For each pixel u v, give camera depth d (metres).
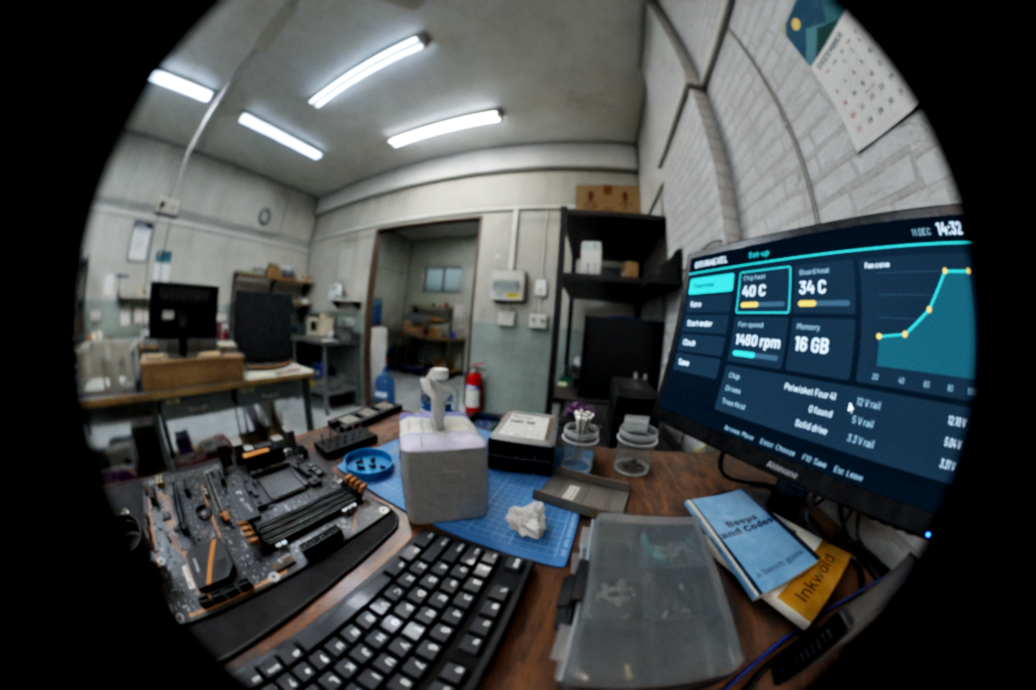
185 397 0.439
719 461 0.250
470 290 5.360
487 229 2.394
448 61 1.125
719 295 0.299
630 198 1.230
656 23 0.535
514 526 0.227
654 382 1.207
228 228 1.642
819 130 0.149
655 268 1.570
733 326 0.266
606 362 1.264
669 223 1.050
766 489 0.250
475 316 2.426
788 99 0.185
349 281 2.851
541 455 0.362
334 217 2.979
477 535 0.221
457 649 0.077
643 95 1.320
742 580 0.102
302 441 0.318
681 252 0.897
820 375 0.140
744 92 0.315
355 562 0.141
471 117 1.741
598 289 1.491
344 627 0.067
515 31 0.887
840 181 0.150
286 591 0.071
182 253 1.029
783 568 0.087
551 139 2.110
